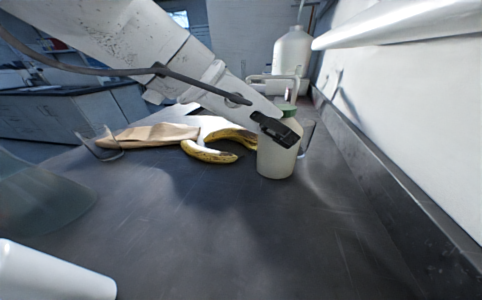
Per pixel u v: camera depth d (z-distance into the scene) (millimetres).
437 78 198
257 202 271
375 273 178
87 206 277
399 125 249
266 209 258
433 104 199
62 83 1904
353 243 207
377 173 253
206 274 183
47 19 96
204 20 3065
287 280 175
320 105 655
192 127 531
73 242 221
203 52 145
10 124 2037
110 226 241
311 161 371
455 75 178
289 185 304
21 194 309
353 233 218
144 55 124
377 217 238
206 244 212
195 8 2973
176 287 173
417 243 173
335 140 444
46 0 77
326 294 164
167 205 272
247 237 219
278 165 293
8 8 100
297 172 338
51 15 90
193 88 177
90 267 193
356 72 420
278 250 203
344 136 390
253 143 409
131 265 194
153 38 120
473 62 163
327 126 530
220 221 242
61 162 406
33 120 1869
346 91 467
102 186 321
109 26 100
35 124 1915
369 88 348
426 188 193
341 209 253
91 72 103
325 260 191
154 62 129
